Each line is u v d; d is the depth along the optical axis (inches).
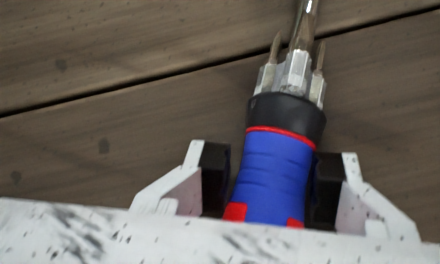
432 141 6.70
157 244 3.85
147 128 7.03
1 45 7.35
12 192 7.06
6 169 7.11
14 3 7.42
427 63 6.84
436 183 6.63
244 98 6.98
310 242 3.86
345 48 6.96
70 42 7.27
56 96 7.20
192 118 7.00
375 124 6.79
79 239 3.91
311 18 6.17
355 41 6.96
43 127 7.15
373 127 6.78
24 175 7.08
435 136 6.70
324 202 5.37
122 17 7.26
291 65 5.84
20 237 3.95
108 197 6.94
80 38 7.27
